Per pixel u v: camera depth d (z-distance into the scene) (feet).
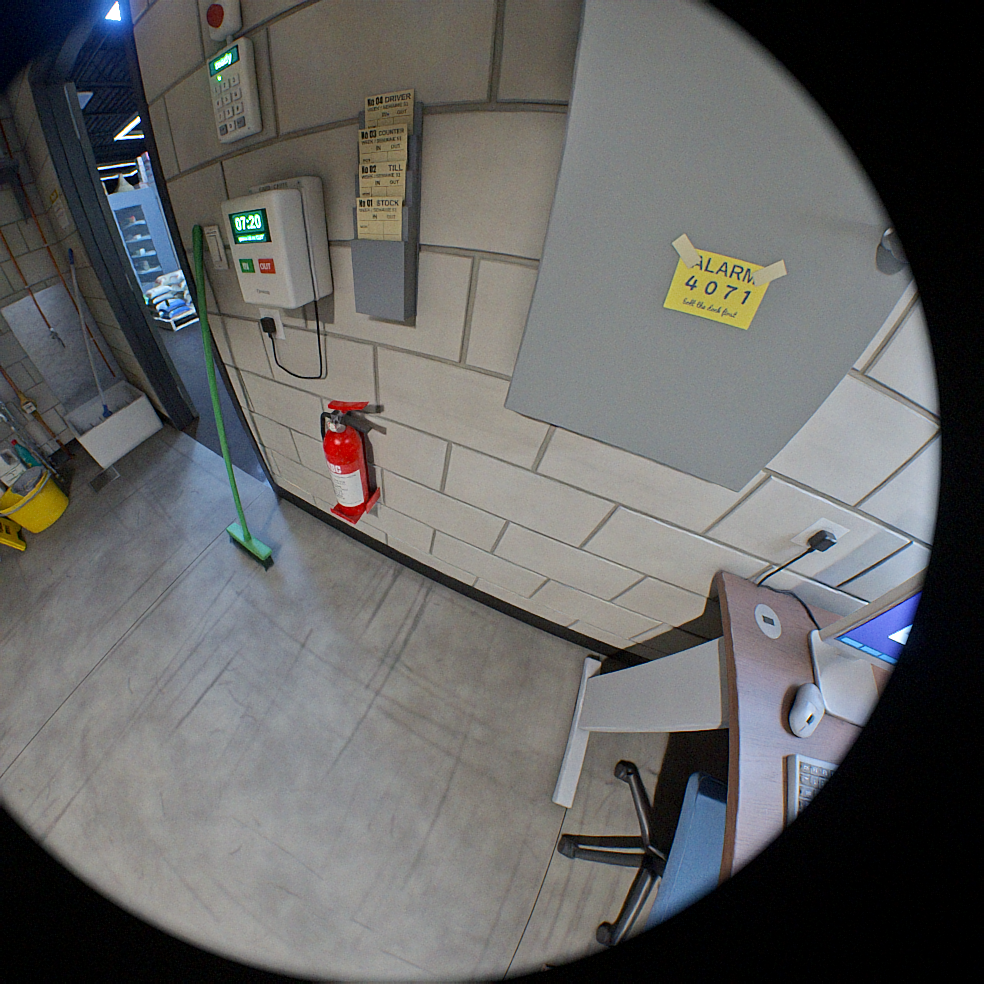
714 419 0.867
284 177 1.481
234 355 3.003
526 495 2.182
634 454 1.534
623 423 1.084
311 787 2.206
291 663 3.147
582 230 0.770
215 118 1.274
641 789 1.964
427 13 0.698
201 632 3.303
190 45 1.031
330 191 1.434
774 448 0.776
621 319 0.871
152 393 5.851
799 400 0.650
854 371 0.678
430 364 1.892
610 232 0.732
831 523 0.995
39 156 2.518
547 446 1.832
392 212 1.269
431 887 1.548
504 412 1.836
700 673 1.435
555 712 2.710
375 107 1.038
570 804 1.937
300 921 1.262
